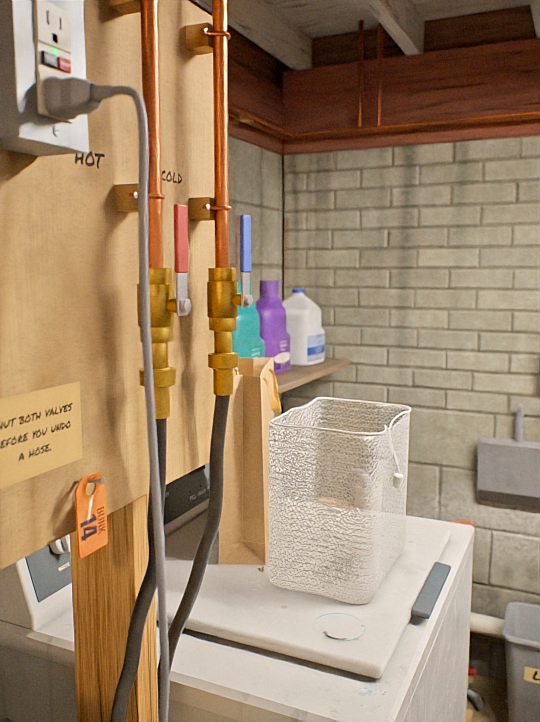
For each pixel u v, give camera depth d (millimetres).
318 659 867
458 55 2153
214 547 1192
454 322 2261
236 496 1117
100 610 743
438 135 2209
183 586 1045
